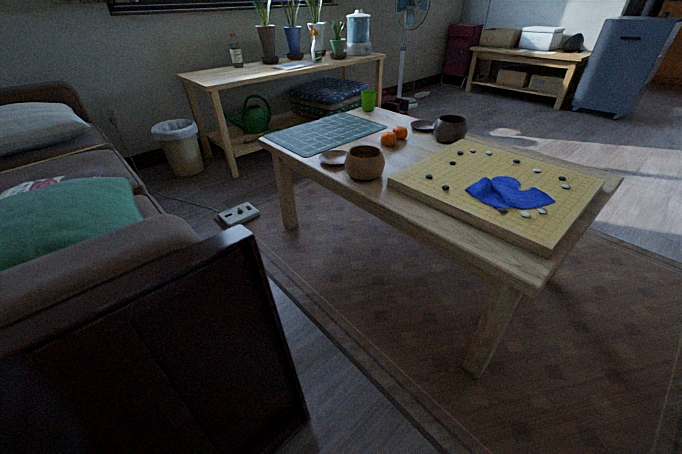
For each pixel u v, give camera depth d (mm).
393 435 797
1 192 963
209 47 2029
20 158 1191
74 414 450
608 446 766
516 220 726
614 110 2630
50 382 416
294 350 993
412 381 902
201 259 468
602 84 2618
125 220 676
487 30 3169
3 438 401
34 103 1327
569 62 2724
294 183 1875
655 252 1331
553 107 2997
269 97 2462
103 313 402
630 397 856
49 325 378
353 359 961
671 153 2121
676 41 3409
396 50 3179
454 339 1009
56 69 1602
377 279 1227
